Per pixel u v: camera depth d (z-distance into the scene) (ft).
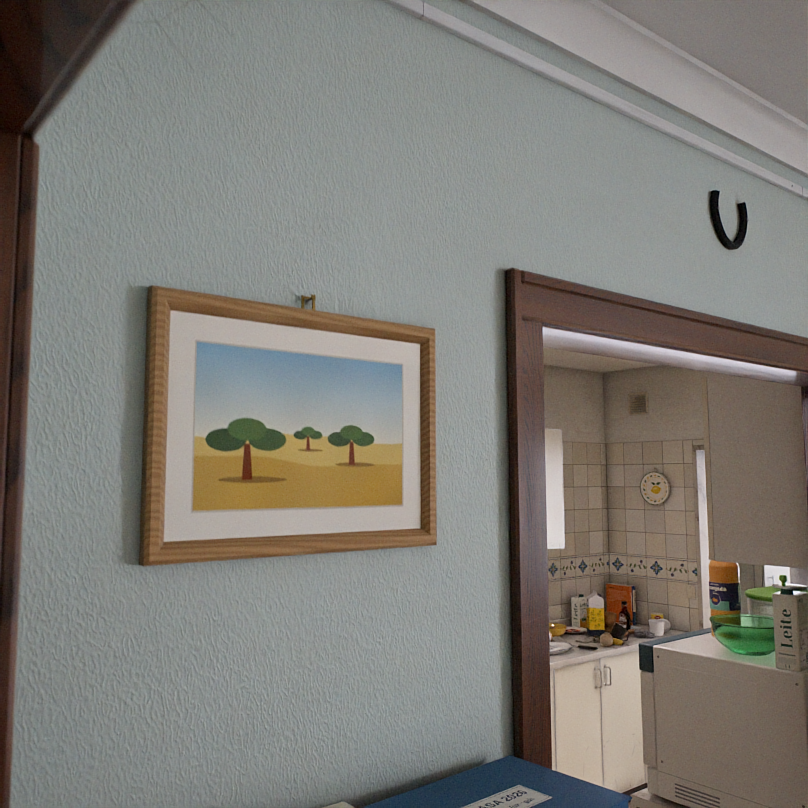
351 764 2.985
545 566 3.685
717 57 4.590
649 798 7.703
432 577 3.308
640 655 7.903
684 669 7.504
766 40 4.414
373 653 3.090
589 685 14.037
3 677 1.267
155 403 2.569
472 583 3.447
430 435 3.294
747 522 7.062
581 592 17.016
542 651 3.625
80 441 2.465
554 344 4.375
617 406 17.805
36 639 2.340
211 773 2.641
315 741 2.897
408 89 3.451
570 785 3.076
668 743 7.594
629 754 14.578
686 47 4.483
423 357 3.327
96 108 2.583
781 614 6.835
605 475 17.865
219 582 2.714
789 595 6.806
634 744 14.694
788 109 5.239
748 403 7.122
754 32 4.334
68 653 2.392
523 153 3.894
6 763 1.262
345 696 2.994
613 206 4.327
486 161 3.723
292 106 3.064
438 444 3.390
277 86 3.028
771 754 6.819
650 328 4.377
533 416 3.718
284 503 2.870
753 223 5.306
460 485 3.450
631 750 14.624
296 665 2.874
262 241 2.931
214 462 2.713
